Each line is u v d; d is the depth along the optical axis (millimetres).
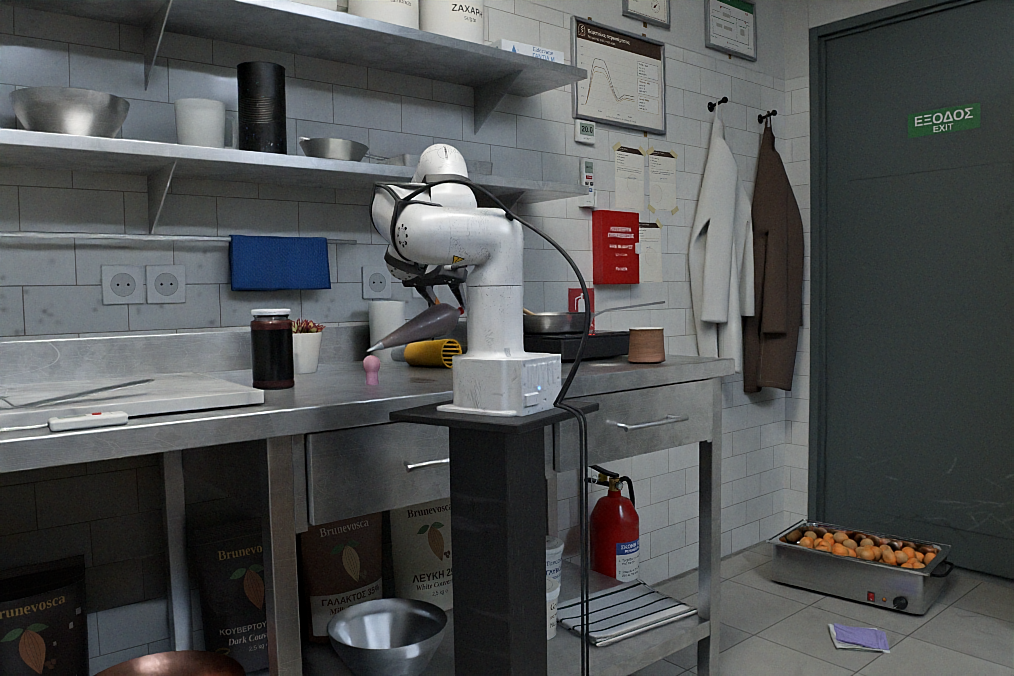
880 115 2936
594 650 1728
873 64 2946
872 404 3027
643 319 2675
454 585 1100
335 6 1693
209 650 1620
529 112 2313
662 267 2729
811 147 3123
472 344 1069
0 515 1484
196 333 1695
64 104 1336
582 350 1017
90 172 1567
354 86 1943
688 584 2757
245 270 1727
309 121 1870
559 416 1032
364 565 1833
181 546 1643
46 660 1364
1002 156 2608
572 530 2495
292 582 1176
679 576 2838
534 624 1103
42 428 983
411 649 1534
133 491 1644
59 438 939
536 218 2347
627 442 1623
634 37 2573
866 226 3010
